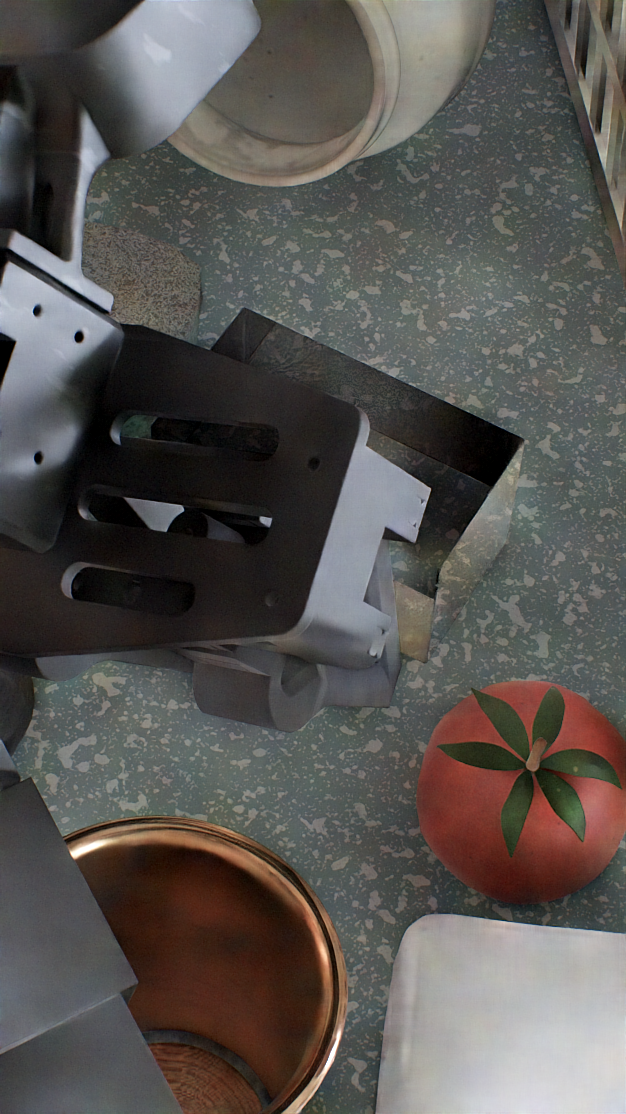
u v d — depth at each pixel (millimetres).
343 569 401
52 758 636
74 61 416
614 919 614
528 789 587
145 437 683
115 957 326
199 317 724
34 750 637
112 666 653
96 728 642
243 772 636
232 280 733
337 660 409
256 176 714
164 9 424
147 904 537
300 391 410
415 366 716
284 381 413
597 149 740
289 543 400
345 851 623
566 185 761
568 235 748
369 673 495
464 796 589
